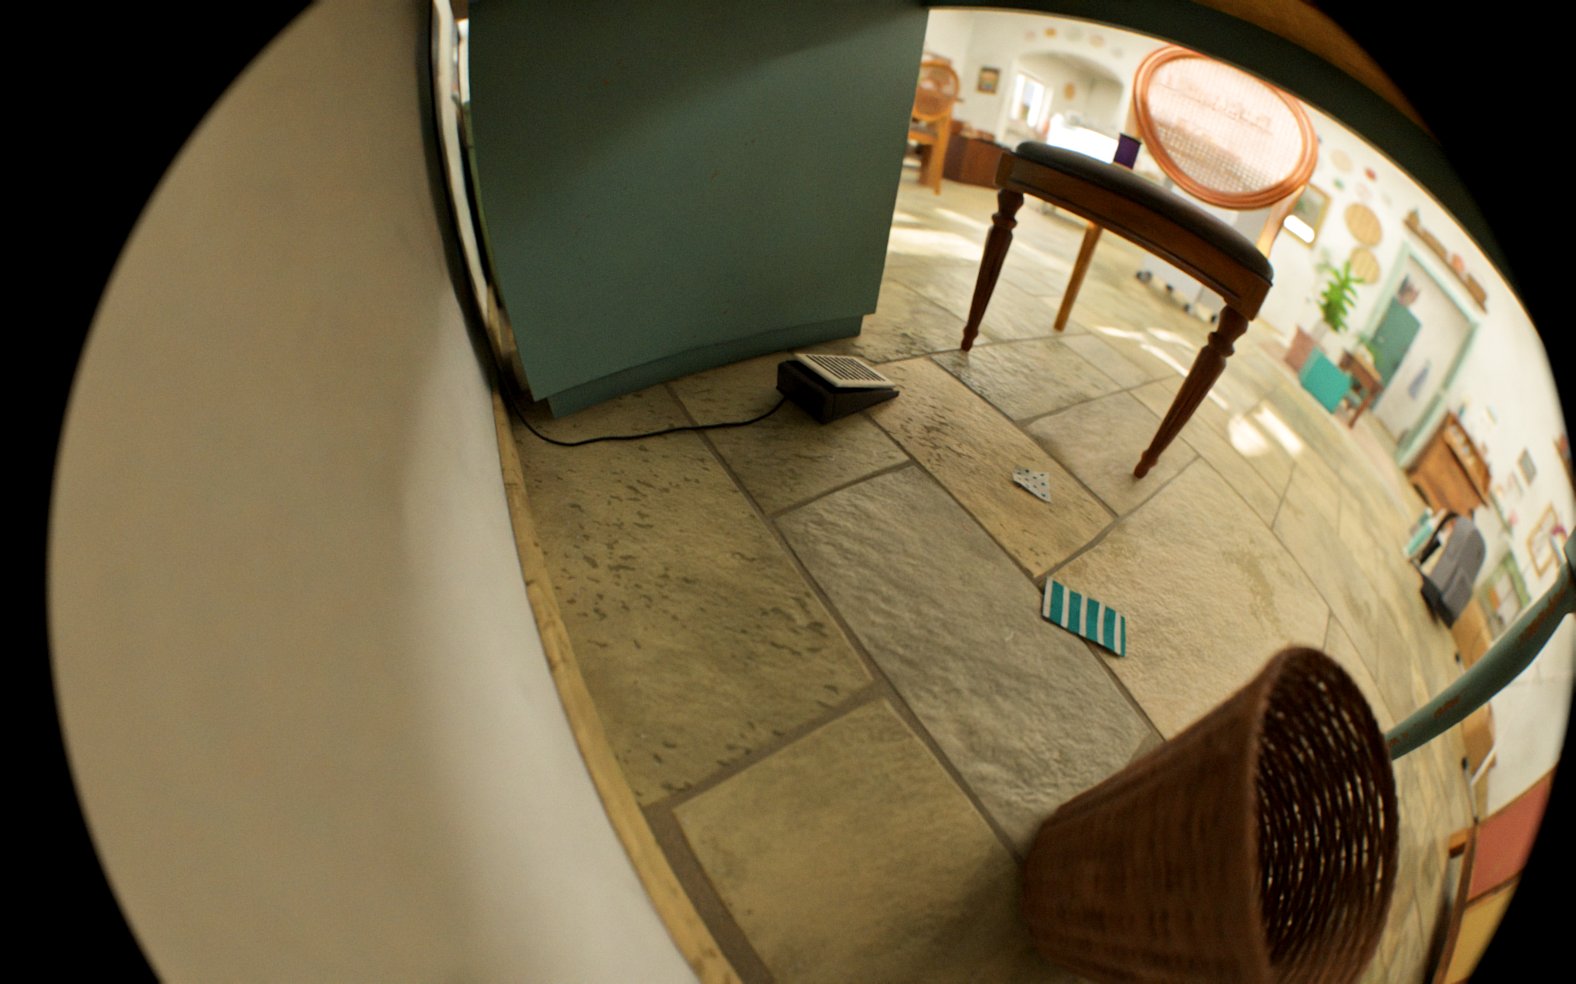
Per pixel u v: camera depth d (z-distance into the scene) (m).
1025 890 0.322
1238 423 0.966
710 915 0.310
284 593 0.062
